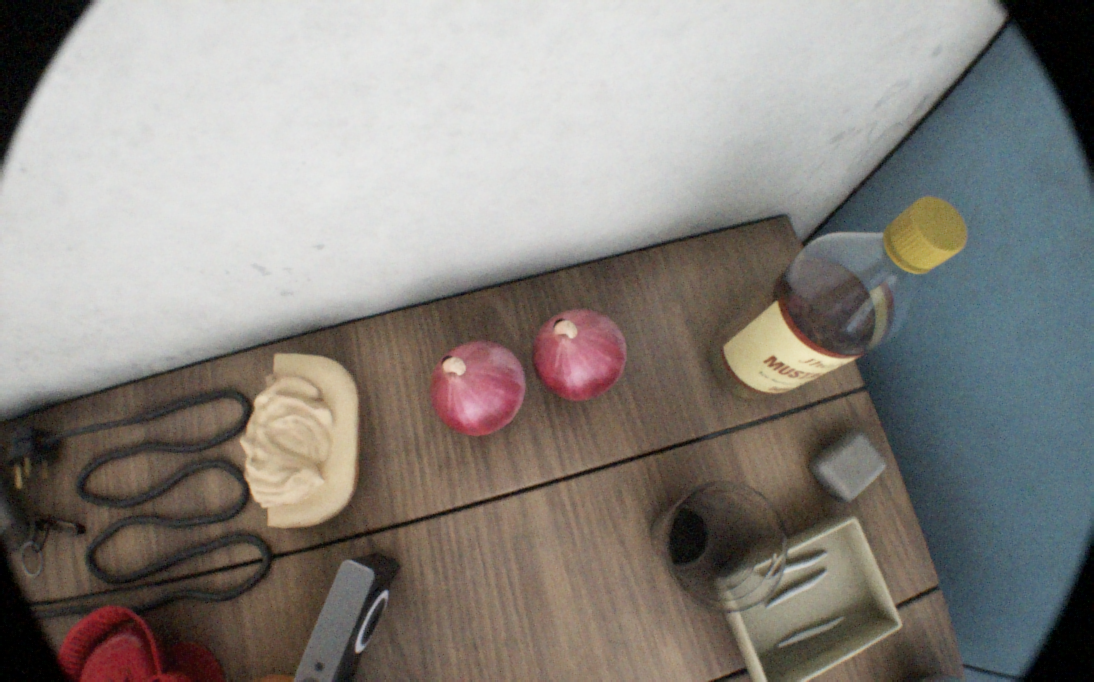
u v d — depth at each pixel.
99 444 0.367
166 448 0.362
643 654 0.335
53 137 0.164
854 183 0.416
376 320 0.401
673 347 0.399
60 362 0.321
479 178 0.280
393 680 0.327
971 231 0.320
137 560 0.343
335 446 0.342
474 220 0.319
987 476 0.352
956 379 0.365
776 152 0.337
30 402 0.360
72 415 0.373
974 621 0.383
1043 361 0.286
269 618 0.336
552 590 0.346
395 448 0.372
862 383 0.393
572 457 0.373
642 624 0.340
